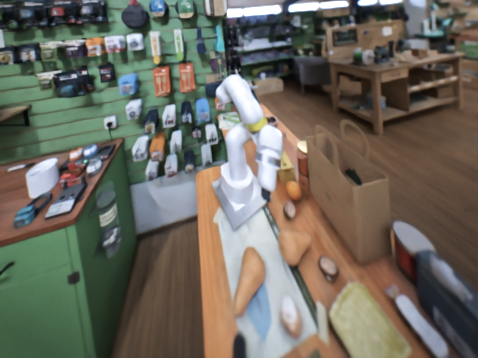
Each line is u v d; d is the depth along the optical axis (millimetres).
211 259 487
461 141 1799
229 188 633
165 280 1003
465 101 2532
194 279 995
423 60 2146
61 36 1070
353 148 1854
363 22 4740
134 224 1191
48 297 652
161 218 1264
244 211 596
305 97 3203
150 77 1199
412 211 1220
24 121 1039
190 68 1111
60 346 667
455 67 2334
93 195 794
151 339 812
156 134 1186
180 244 1167
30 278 638
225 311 395
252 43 3726
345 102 2516
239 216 582
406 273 414
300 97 3224
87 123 1117
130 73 1166
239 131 658
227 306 402
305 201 618
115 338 825
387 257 456
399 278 418
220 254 496
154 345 796
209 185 721
